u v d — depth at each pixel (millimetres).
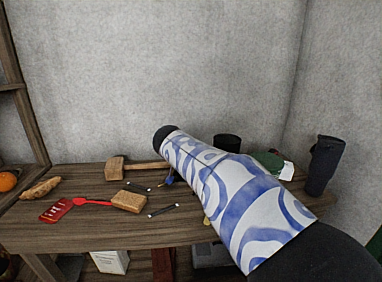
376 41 440
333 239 95
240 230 124
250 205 129
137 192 637
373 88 466
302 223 110
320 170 554
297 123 830
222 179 154
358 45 494
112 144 816
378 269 82
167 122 818
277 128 932
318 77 674
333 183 631
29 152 754
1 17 497
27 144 736
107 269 835
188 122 835
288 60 780
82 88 686
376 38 439
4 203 510
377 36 436
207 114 834
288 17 694
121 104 746
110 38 626
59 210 514
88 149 804
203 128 861
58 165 782
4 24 511
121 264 816
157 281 756
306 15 688
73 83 670
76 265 1062
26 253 464
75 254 1112
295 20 703
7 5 507
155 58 690
